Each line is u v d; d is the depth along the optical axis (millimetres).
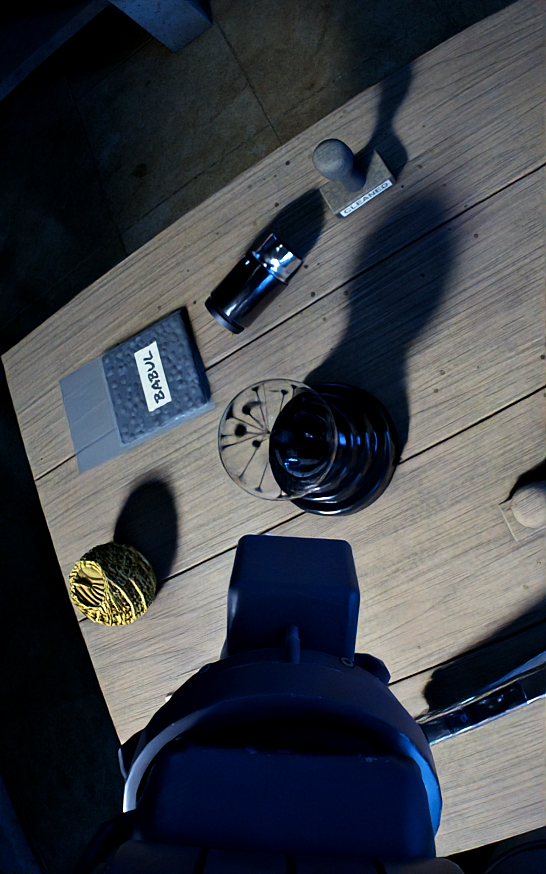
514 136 494
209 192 1558
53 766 1616
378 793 124
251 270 539
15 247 1840
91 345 659
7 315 1824
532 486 404
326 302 552
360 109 555
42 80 1885
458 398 498
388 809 122
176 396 598
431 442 504
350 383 537
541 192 482
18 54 1525
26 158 1867
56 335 682
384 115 544
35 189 1831
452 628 483
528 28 493
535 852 920
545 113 484
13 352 709
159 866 92
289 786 125
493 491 480
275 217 581
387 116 543
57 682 1628
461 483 491
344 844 116
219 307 552
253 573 177
